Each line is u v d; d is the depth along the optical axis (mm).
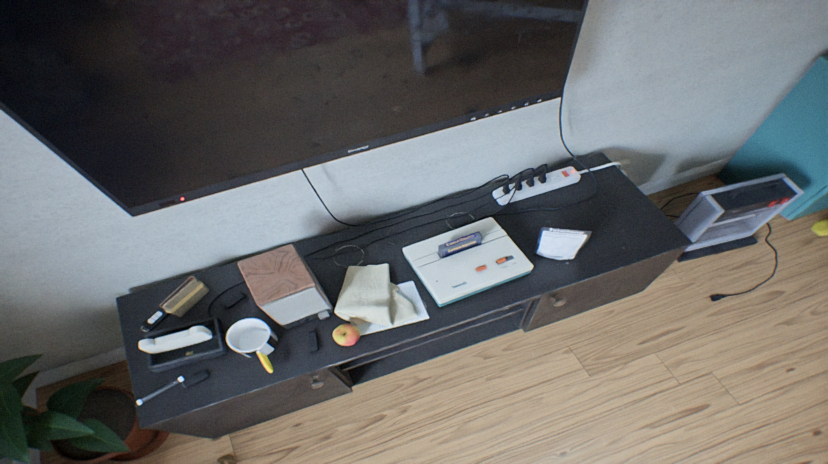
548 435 1574
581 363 1697
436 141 1290
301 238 1489
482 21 871
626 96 1399
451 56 920
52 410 1293
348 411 1651
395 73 911
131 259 1297
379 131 1039
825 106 1560
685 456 1517
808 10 1326
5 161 906
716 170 2095
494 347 1747
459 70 959
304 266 1158
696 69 1396
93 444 1293
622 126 1538
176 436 1635
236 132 908
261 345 1192
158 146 875
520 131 1378
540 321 1591
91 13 643
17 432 1115
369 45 836
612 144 1619
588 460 1526
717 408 1590
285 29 757
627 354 1705
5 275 1185
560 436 1570
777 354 1675
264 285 1135
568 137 1490
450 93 1008
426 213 1465
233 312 1325
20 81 690
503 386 1669
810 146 1664
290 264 1163
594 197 1470
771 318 1747
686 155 1890
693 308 1785
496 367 1706
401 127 1051
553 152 1538
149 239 1249
